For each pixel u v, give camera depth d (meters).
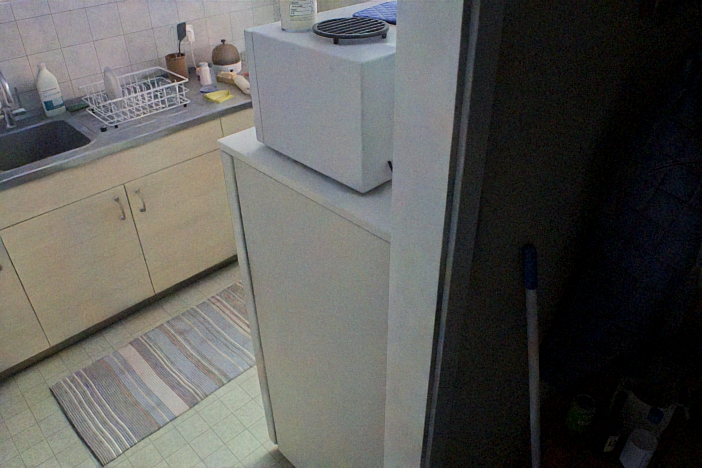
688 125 0.912
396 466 1.177
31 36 2.280
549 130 0.891
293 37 1.041
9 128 2.285
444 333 0.892
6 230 1.981
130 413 2.123
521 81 0.762
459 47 0.629
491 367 1.162
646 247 0.960
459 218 0.769
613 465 1.404
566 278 1.287
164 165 2.340
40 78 2.295
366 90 0.934
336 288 1.169
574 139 0.982
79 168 2.084
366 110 0.954
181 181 2.433
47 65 2.371
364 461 1.425
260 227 1.319
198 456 1.965
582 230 1.227
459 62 0.639
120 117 2.374
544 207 1.009
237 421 2.092
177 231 2.526
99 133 2.231
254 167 1.218
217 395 2.199
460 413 1.143
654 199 0.945
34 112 2.406
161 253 2.512
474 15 0.613
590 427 1.504
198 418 2.106
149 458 1.960
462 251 0.816
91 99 2.559
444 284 0.841
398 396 1.050
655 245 0.946
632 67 1.047
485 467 1.471
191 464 1.938
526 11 0.699
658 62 1.146
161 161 2.323
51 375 2.296
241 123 2.535
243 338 2.462
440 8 0.626
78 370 2.309
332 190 1.084
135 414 2.118
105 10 2.448
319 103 1.028
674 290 0.951
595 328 1.088
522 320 1.181
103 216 2.235
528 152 0.868
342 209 1.030
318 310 1.271
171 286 2.717
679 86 0.927
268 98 1.149
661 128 0.943
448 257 0.809
